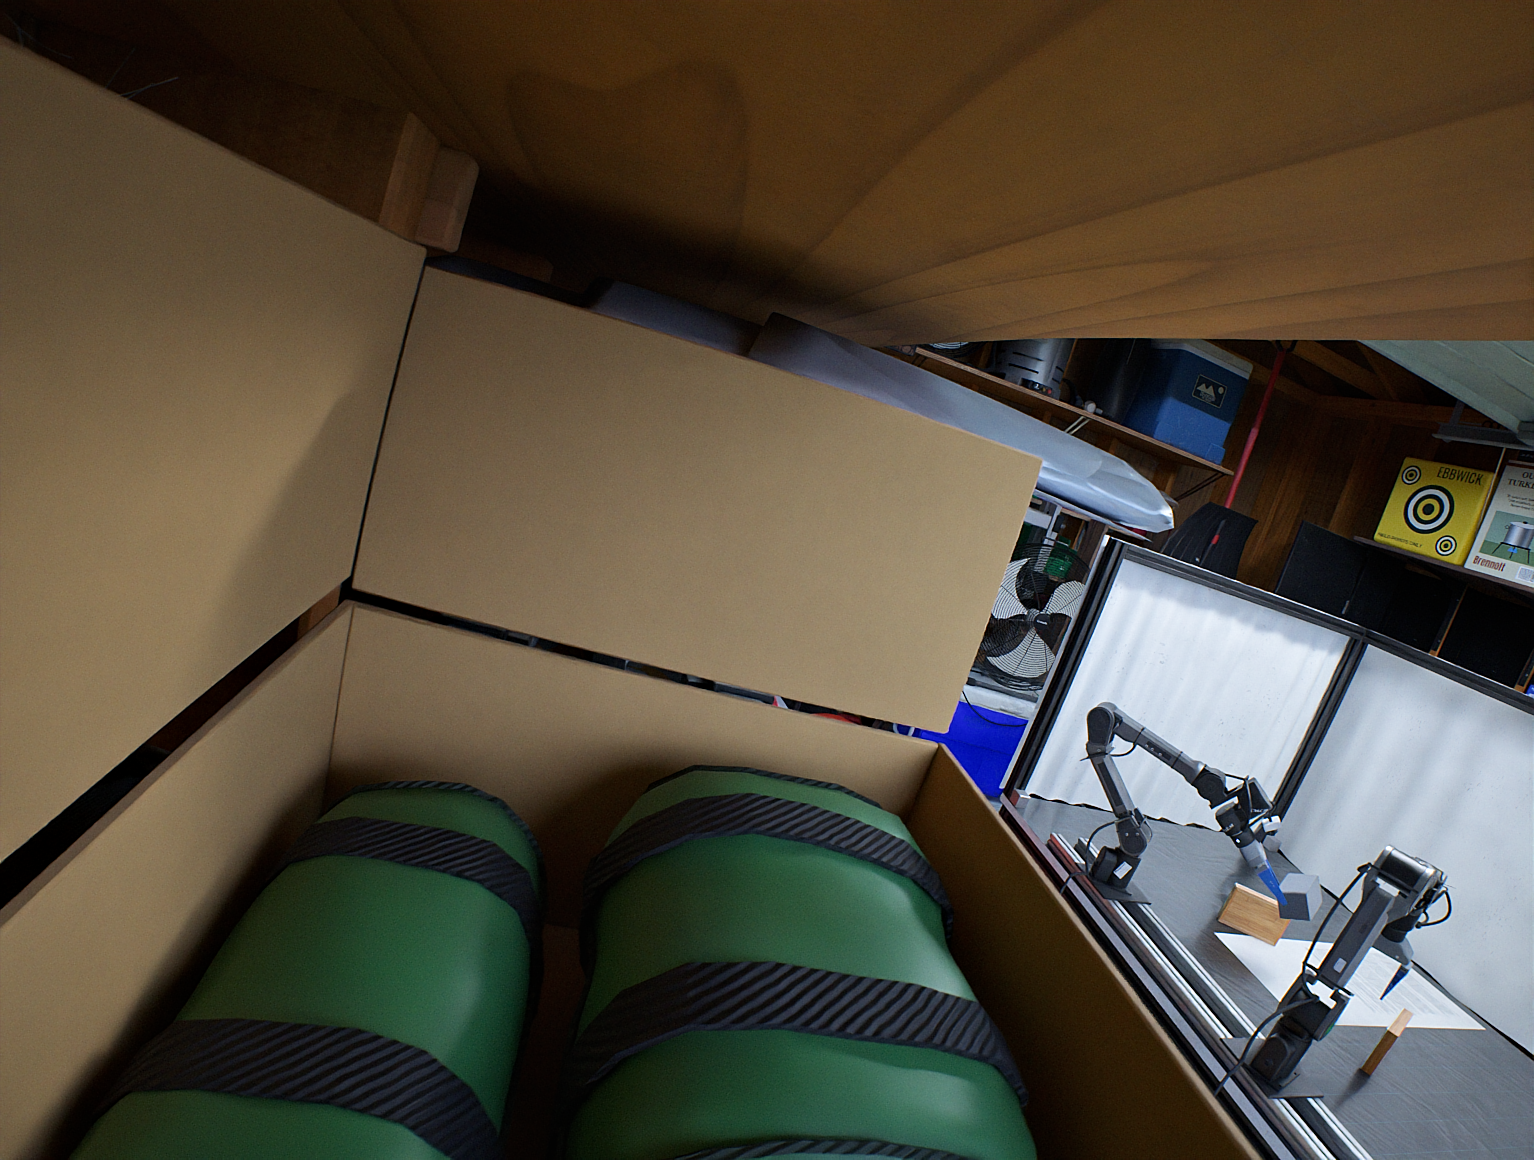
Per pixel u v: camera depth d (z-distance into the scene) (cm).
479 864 20.7
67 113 7.6
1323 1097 116.3
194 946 17.3
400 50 17.4
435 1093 13.9
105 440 10.4
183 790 15.4
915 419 27.6
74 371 9.2
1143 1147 15.2
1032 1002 20.5
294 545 19.7
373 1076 13.4
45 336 8.5
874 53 11.5
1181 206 13.2
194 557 14.3
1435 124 7.8
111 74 22.2
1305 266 13.5
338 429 20.6
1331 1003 147.0
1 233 7.3
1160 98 9.8
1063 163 13.3
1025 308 26.8
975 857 25.6
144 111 8.9
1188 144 10.8
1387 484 347.5
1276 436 404.6
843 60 12.1
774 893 20.2
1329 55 7.4
